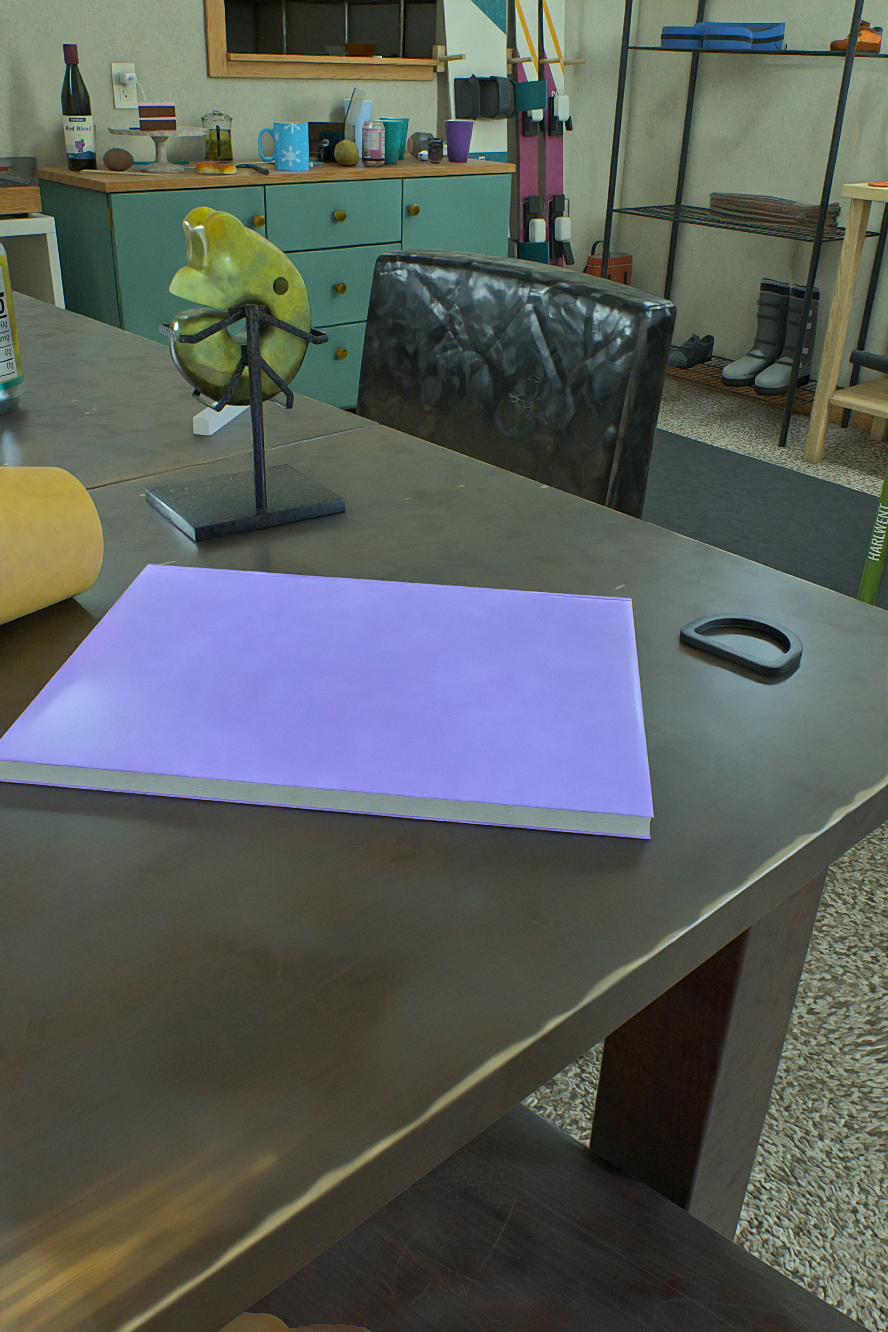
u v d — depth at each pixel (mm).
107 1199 249
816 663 485
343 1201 259
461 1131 285
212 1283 236
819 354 4071
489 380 1132
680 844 369
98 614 506
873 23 3578
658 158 4344
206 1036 292
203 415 745
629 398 1002
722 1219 648
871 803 401
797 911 536
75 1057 284
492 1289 535
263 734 403
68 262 3034
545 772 386
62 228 3001
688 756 417
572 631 482
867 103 3670
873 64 3617
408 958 319
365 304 3369
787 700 456
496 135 3914
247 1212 247
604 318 1009
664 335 1001
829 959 1624
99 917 330
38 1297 229
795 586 556
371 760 390
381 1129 268
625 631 484
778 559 2931
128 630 471
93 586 533
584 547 593
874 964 1617
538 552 585
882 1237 1235
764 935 518
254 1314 406
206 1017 297
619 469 1028
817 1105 1393
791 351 3902
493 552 583
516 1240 557
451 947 324
